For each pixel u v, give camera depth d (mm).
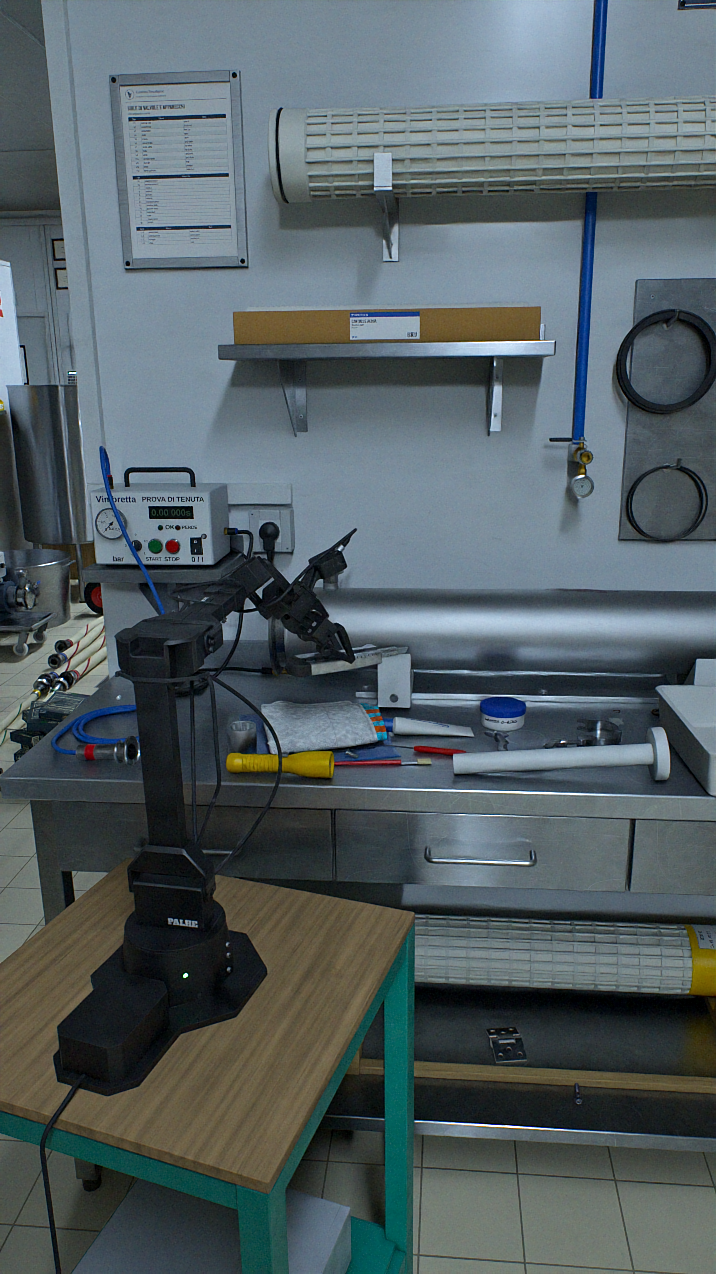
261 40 1620
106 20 1633
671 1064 1705
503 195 1655
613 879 1393
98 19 1634
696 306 1663
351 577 1877
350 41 1608
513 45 1588
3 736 3765
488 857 1401
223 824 1426
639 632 1613
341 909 1291
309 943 1214
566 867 1394
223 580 1253
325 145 1483
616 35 1570
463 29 1588
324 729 1485
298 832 1418
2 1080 982
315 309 1588
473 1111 1601
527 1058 1724
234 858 1441
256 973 1140
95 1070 966
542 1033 1789
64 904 1511
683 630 1607
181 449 1835
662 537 1783
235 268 1730
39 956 1193
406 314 1556
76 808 1441
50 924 1263
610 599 1643
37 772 1433
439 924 1893
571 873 1396
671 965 1814
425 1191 1677
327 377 1771
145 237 1721
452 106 1491
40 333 9063
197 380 1794
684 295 1660
